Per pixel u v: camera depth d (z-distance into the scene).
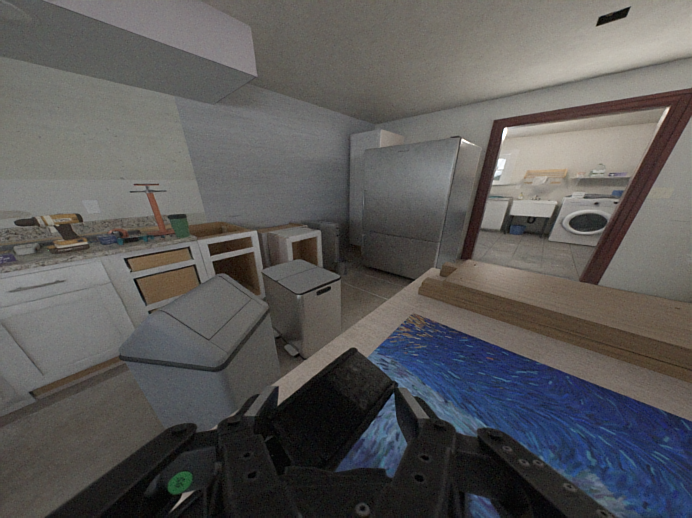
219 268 2.068
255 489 0.054
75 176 1.315
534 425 0.294
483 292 0.521
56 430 0.936
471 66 1.618
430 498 0.052
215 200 1.913
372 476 0.065
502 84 1.922
